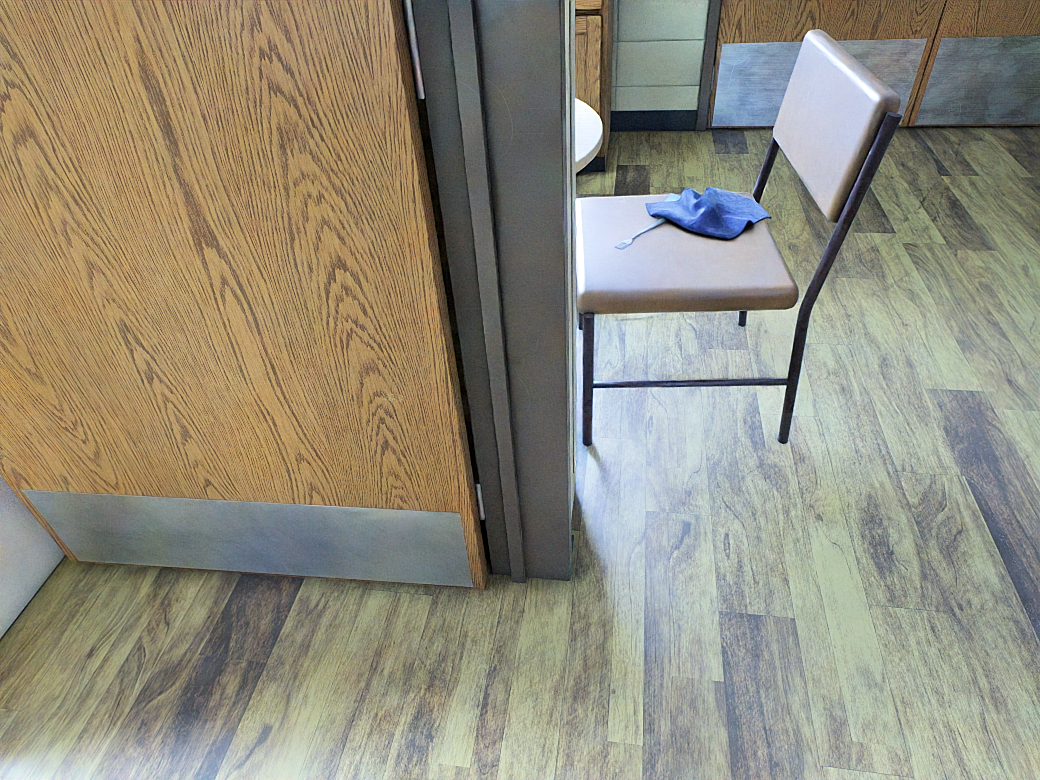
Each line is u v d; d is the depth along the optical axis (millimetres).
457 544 1383
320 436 1218
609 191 2977
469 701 1310
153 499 1402
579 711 1283
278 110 836
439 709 1302
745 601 1435
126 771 1251
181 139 876
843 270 2382
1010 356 1980
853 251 2474
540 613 1443
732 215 1753
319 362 1102
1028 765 1167
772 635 1374
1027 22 2953
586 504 1660
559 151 872
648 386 1672
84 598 1542
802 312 1510
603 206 1849
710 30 3141
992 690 1266
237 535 1454
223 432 1242
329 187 896
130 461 1330
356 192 897
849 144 1328
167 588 1549
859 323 2145
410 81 825
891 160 3042
